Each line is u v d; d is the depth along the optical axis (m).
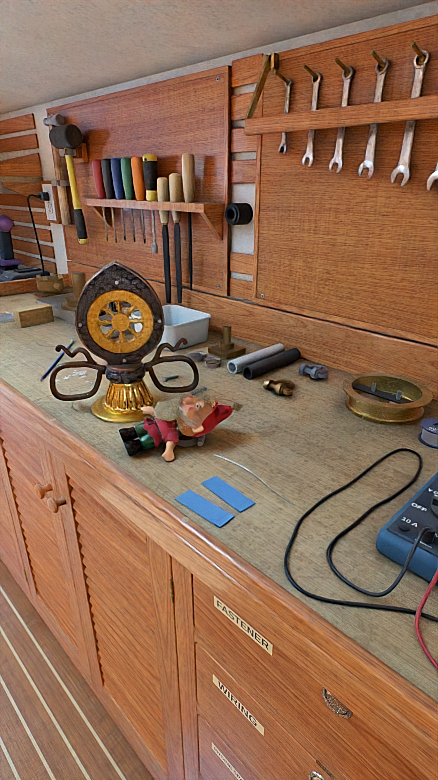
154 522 0.496
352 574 0.423
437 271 0.707
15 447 0.987
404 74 0.660
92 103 1.213
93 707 1.157
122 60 0.983
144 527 0.519
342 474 0.569
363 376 0.776
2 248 1.658
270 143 0.855
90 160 1.298
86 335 0.676
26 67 1.114
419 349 0.762
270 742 0.536
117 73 1.065
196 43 0.851
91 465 0.586
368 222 0.763
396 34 0.652
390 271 0.760
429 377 0.764
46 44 0.957
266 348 0.931
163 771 0.881
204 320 1.016
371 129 0.703
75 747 1.075
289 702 0.480
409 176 0.680
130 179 1.133
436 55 0.625
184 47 0.875
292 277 0.909
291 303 0.930
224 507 0.510
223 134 0.928
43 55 1.020
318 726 0.454
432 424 0.641
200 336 1.025
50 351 0.984
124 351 0.698
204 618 0.565
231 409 0.621
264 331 1.004
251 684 0.530
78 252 1.504
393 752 0.385
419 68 0.634
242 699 0.555
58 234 1.597
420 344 0.761
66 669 1.248
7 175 1.475
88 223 1.406
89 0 0.751
